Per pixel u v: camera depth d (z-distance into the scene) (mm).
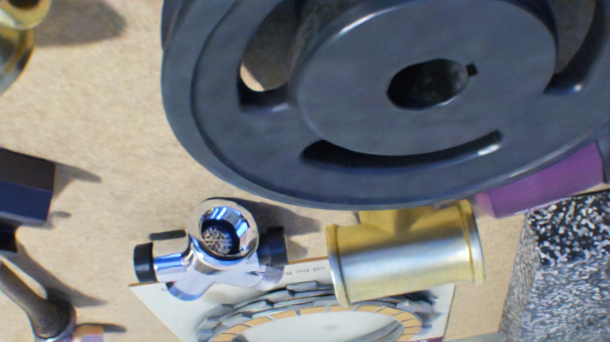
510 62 163
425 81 180
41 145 232
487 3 144
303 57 157
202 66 152
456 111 179
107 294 356
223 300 376
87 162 245
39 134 227
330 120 176
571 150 200
